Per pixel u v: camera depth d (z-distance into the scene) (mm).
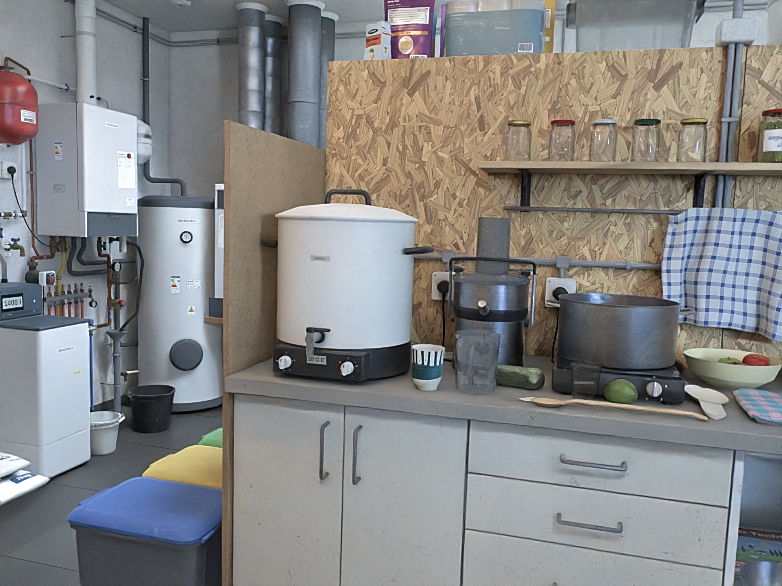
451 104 2015
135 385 4579
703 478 1362
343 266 1550
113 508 1767
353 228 1542
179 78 4722
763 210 1805
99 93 4075
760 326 1792
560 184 1947
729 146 1797
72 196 3572
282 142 1839
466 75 1995
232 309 1630
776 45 1760
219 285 4168
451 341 2083
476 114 1997
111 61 4159
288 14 4206
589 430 1378
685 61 1825
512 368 1597
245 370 1686
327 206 1596
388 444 1550
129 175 3881
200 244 4228
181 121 4750
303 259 1573
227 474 1660
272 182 1795
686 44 3793
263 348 1803
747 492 1874
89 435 3382
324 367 1568
